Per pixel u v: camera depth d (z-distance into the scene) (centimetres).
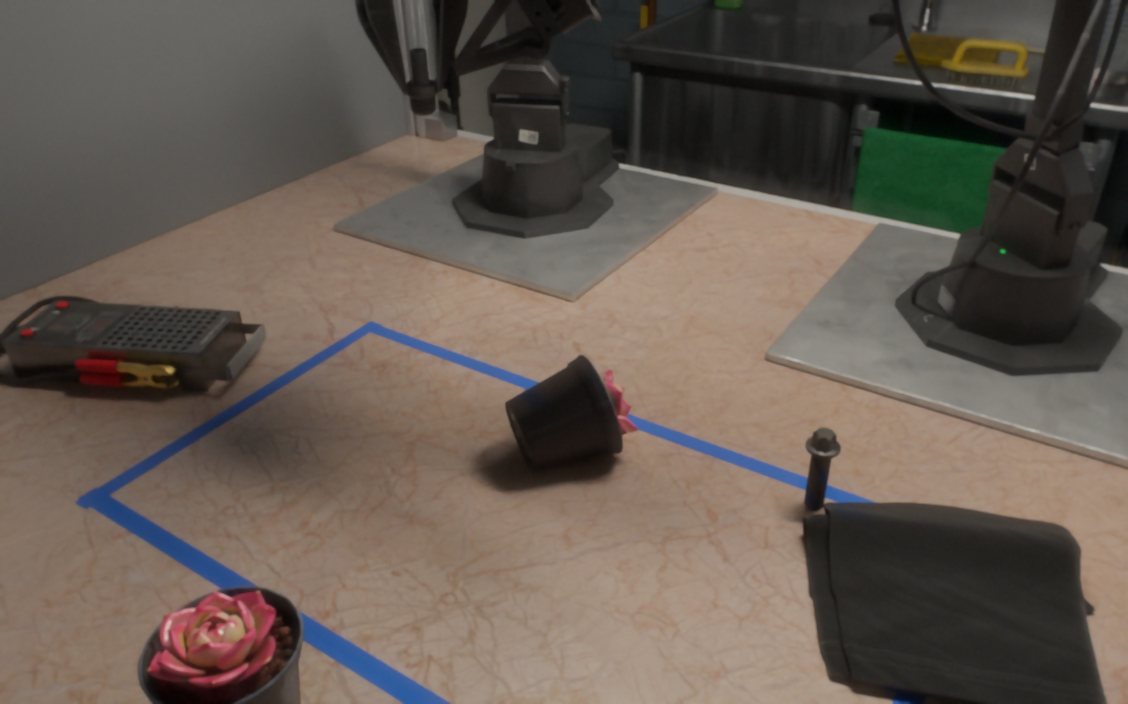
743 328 95.5
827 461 68.6
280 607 54.4
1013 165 87.1
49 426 82.0
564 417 71.9
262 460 77.4
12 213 101.3
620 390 75.0
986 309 88.5
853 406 83.2
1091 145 169.6
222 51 118.1
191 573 66.1
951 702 56.0
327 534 69.5
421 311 99.5
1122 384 84.0
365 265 109.5
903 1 229.6
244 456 77.9
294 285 105.2
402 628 61.5
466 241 112.8
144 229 115.7
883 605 60.9
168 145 115.3
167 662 47.9
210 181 122.0
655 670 58.3
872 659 57.6
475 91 259.2
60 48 100.8
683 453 77.5
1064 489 72.9
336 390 86.4
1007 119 232.3
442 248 111.1
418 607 63.1
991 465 75.6
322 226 119.7
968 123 237.7
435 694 56.9
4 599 64.2
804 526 68.3
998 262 87.6
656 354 91.3
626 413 74.7
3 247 101.5
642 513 71.1
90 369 85.0
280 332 96.0
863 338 91.6
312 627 61.7
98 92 105.8
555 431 71.9
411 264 109.6
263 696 48.8
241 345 92.6
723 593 63.9
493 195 116.9
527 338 94.3
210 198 122.7
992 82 178.7
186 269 109.2
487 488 73.9
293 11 125.8
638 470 75.6
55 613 63.0
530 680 57.8
